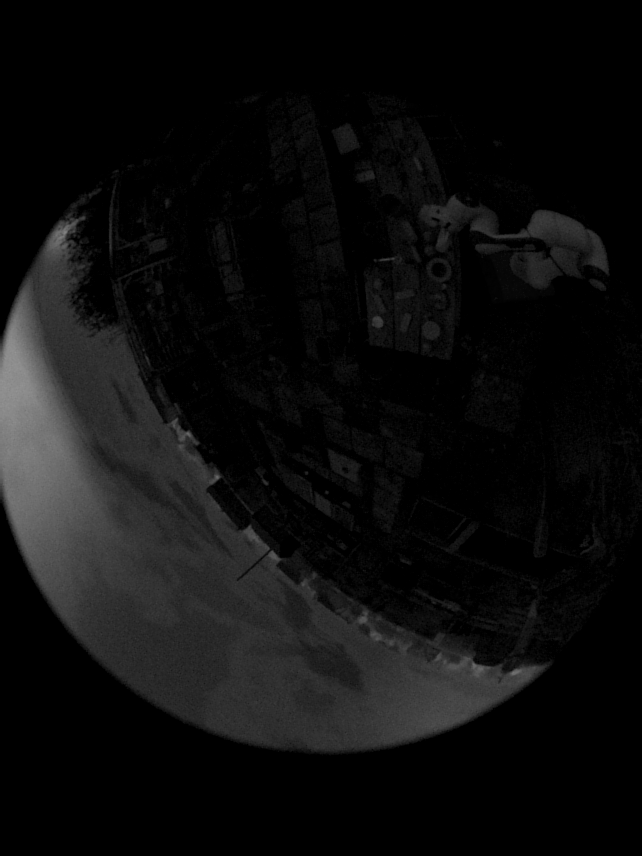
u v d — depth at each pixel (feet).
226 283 7.302
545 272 0.866
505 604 7.706
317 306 7.518
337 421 10.868
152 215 9.372
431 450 7.663
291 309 8.500
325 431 12.183
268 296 8.834
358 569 29.577
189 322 19.524
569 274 0.550
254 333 11.551
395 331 3.555
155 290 15.692
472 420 5.766
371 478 11.677
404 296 2.990
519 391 4.126
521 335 3.376
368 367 6.734
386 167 1.438
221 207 6.587
